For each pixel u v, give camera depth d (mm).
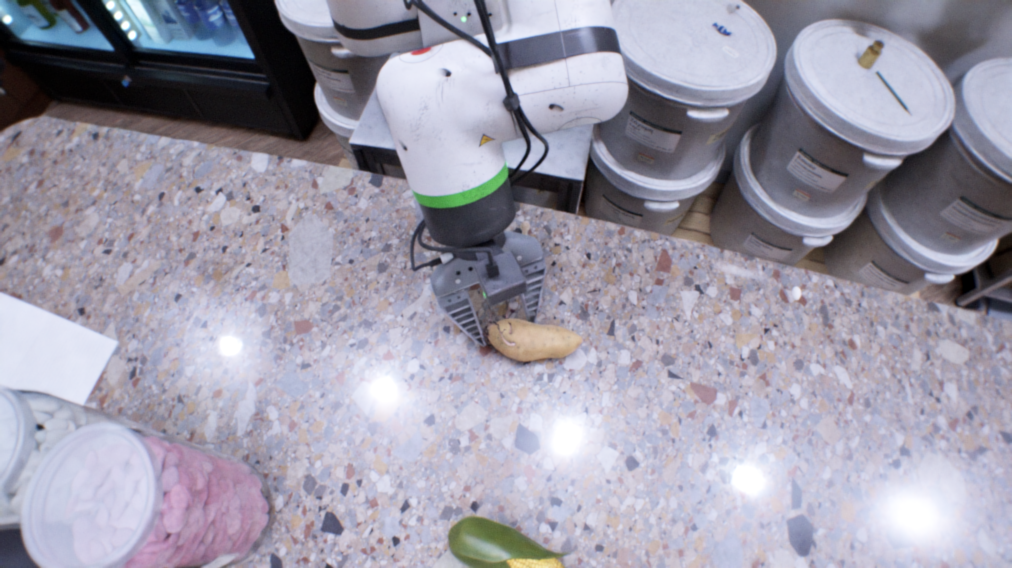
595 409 670
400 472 639
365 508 621
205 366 698
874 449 636
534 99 451
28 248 787
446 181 501
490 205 532
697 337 708
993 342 694
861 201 1442
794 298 726
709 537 599
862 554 582
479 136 479
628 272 751
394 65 461
